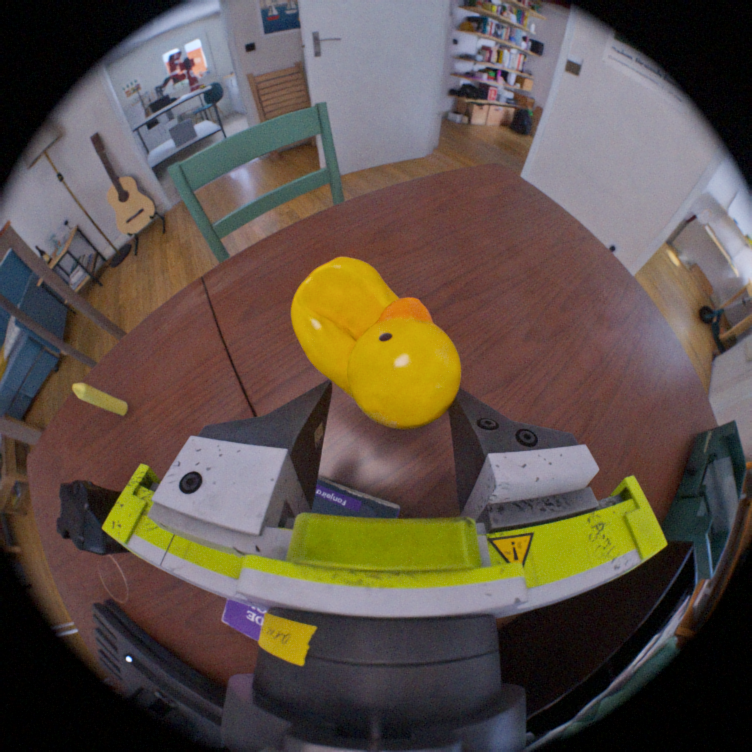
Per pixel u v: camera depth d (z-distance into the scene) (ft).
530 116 6.745
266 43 2.685
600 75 1.131
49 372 3.496
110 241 4.578
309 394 0.378
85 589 0.414
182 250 4.522
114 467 0.690
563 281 0.990
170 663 0.342
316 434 0.341
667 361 0.842
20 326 1.989
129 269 4.499
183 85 6.307
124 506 0.181
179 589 0.541
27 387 2.685
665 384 0.797
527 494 0.212
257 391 0.814
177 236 4.754
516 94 6.410
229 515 0.175
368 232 1.073
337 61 2.596
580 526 0.180
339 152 4.640
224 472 0.212
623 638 0.180
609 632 0.229
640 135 1.417
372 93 3.531
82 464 0.674
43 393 3.267
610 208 2.817
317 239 1.062
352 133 4.315
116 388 0.815
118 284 4.340
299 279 0.978
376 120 4.209
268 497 0.195
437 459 0.736
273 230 4.528
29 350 2.421
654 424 0.731
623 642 0.169
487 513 0.214
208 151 1.090
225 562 0.167
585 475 0.199
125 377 0.835
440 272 0.985
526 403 0.791
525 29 2.869
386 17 1.804
